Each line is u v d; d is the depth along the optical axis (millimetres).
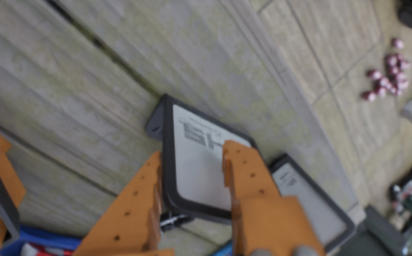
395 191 1909
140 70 139
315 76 1065
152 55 137
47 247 172
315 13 902
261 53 155
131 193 79
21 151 143
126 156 168
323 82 1096
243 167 90
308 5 876
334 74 1091
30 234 162
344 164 1506
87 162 162
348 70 1108
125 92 144
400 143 1621
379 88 1171
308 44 968
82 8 113
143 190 80
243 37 146
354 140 1405
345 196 291
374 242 564
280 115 187
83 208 182
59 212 177
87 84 135
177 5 126
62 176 161
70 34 118
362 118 1321
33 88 126
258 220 53
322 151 227
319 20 923
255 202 58
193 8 129
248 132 188
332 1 892
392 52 1128
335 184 265
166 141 104
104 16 119
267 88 171
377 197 1975
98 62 131
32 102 130
